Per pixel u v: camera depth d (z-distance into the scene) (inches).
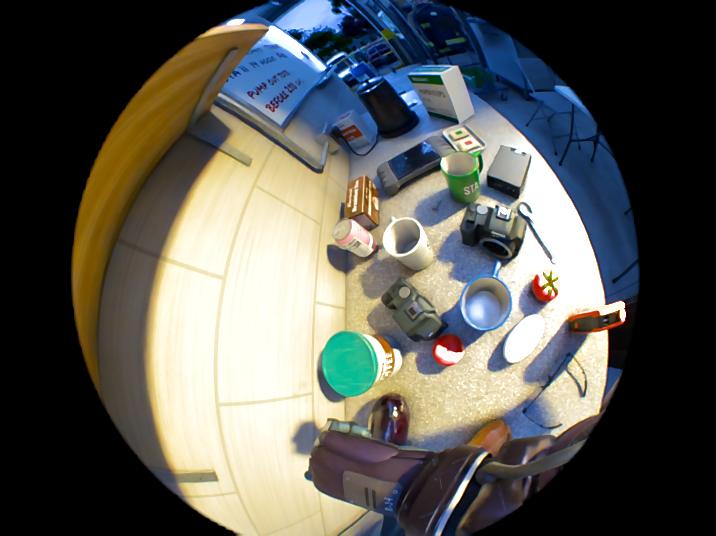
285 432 9.87
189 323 7.28
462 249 13.30
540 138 30.68
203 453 4.61
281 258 13.79
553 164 28.25
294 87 17.38
